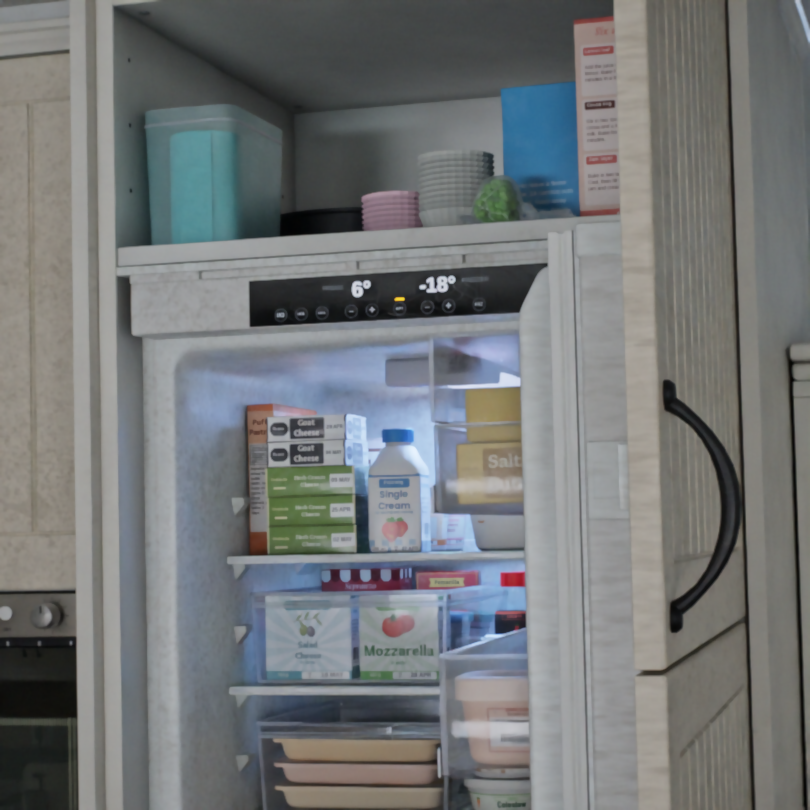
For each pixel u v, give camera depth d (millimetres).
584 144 1792
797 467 1929
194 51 2050
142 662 1872
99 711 1819
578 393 1200
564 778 1187
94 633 1816
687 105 1324
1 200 2114
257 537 2036
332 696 2270
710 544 1367
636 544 1095
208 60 2090
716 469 1109
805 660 1916
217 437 1975
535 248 1739
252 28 1962
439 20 1947
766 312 1742
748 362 1663
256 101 2241
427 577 2152
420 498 1965
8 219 2111
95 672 1814
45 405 2086
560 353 1203
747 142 1674
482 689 1275
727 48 1699
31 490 2086
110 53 1862
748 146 1673
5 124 2118
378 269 1783
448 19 1944
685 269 1268
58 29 2096
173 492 1882
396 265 1785
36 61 2112
